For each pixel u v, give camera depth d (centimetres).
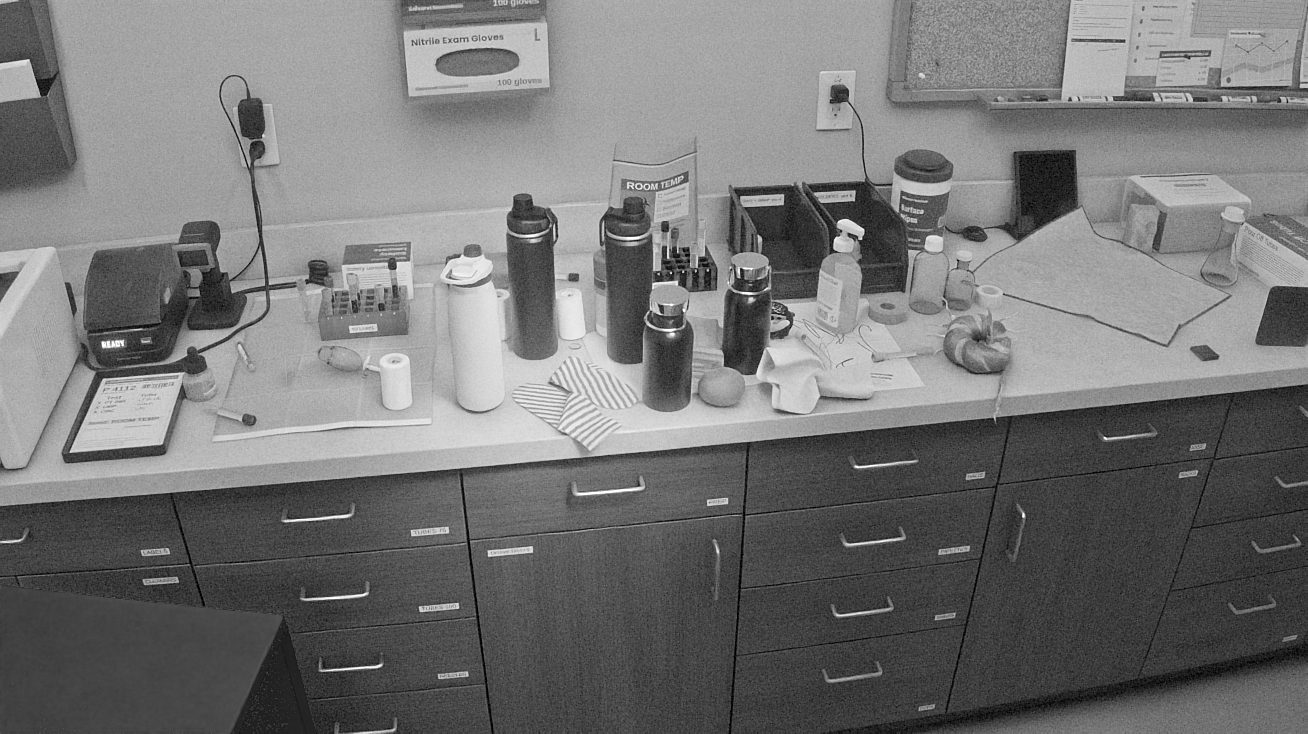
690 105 208.7
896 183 213.1
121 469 159.0
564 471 173.0
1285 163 235.7
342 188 206.0
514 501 174.4
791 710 210.5
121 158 195.3
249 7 185.7
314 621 180.9
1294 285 203.2
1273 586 218.1
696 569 187.7
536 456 167.8
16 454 156.0
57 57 183.4
